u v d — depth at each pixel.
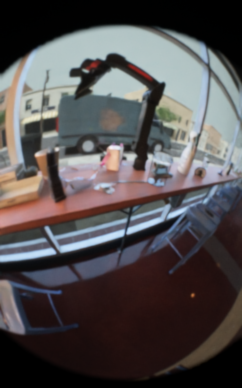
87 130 3.358
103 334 0.504
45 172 0.357
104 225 1.398
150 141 4.779
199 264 1.195
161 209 1.789
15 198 0.240
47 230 0.747
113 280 1.007
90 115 3.021
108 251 1.276
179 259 1.265
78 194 0.336
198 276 1.054
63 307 0.651
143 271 1.124
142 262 1.213
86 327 0.537
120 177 0.455
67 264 1.045
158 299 0.860
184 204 2.004
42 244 1.018
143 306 0.798
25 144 1.217
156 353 0.286
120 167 0.539
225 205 1.056
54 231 1.339
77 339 0.386
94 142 3.768
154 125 4.265
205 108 0.587
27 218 0.228
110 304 0.792
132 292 0.920
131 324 0.629
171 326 0.577
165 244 1.442
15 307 0.147
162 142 5.074
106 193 0.358
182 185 0.491
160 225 1.546
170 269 1.153
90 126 3.304
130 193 0.376
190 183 0.531
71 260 1.095
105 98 2.763
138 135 0.428
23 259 0.757
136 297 0.878
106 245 1.217
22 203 0.263
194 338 0.349
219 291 0.810
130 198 0.354
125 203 0.351
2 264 0.607
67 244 1.105
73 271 1.000
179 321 0.613
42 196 0.303
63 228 1.410
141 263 1.202
